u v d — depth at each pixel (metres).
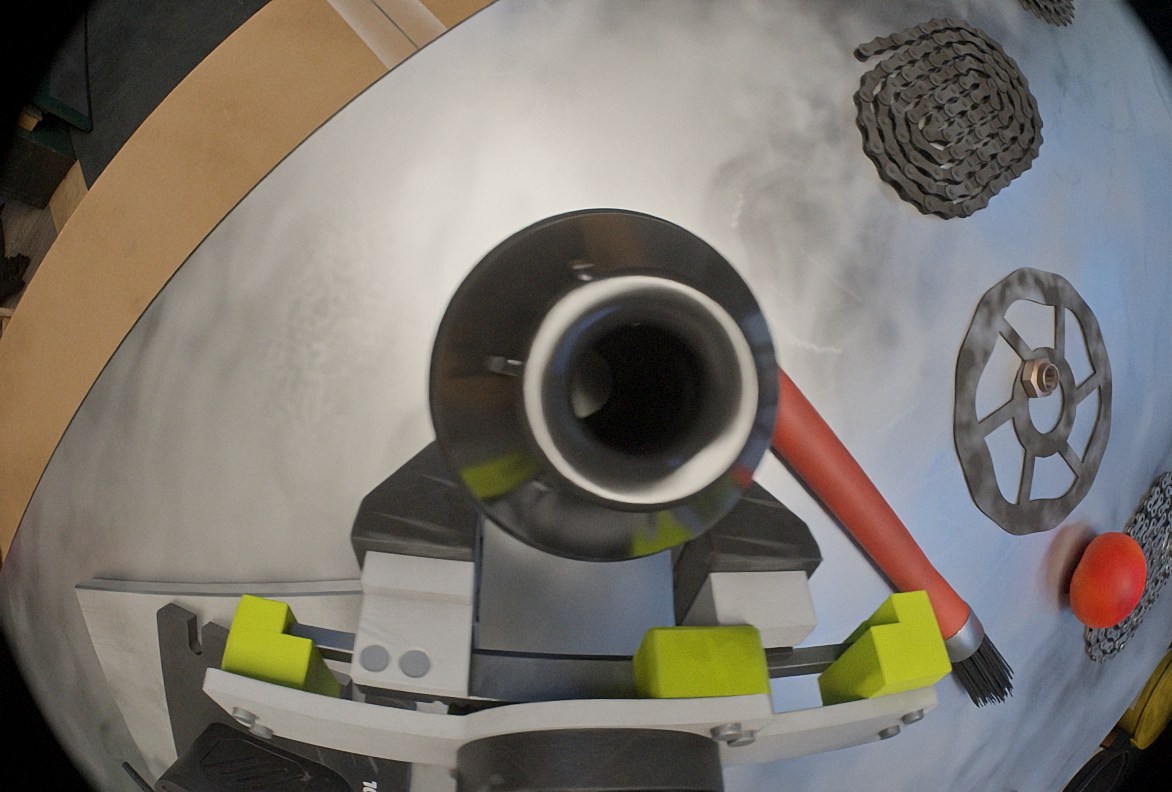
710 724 0.093
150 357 0.215
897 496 0.243
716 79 0.232
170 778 0.140
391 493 0.124
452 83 0.224
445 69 0.223
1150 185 0.260
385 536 0.112
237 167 0.328
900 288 0.241
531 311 0.059
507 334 0.060
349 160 0.221
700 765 0.091
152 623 0.199
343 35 0.331
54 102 0.758
